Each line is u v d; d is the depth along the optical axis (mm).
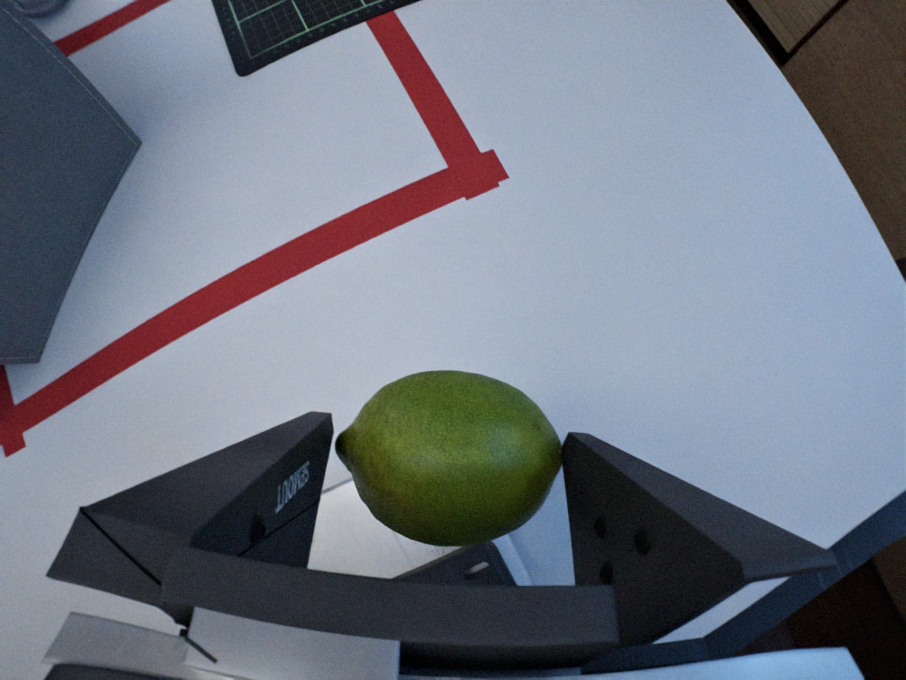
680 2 338
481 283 308
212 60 334
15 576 285
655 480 100
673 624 71
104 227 318
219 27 339
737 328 303
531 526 289
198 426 299
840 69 366
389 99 325
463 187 316
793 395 297
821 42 370
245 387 302
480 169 317
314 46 333
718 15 337
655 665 64
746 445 293
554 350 303
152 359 305
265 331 306
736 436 294
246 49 332
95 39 342
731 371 299
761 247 310
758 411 296
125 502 59
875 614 1016
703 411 297
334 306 307
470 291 308
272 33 333
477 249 311
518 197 315
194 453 297
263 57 330
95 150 278
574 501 137
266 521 86
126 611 282
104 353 305
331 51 332
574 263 309
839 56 361
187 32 340
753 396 297
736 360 300
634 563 92
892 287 305
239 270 311
